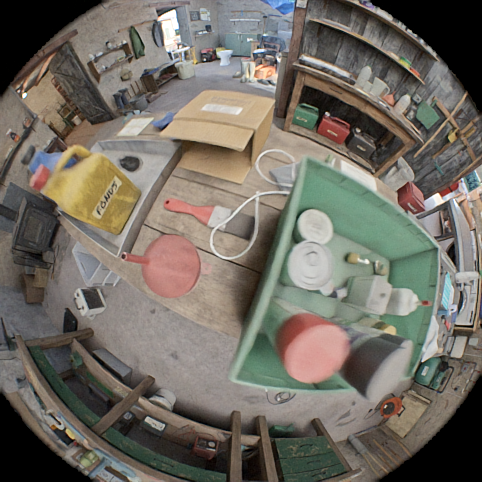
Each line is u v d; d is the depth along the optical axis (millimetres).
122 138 430
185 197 356
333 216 276
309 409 796
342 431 611
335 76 520
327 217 273
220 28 1439
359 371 80
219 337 1004
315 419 729
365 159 1142
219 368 945
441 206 567
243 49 2040
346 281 303
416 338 134
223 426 777
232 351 978
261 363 174
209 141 244
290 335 118
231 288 310
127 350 960
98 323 1005
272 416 803
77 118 1762
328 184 210
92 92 928
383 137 927
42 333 656
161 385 892
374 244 286
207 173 358
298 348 102
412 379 638
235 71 1934
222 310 301
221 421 797
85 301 827
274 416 801
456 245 384
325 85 624
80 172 167
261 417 782
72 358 570
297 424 748
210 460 388
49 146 694
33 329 559
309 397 838
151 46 963
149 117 451
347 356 108
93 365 653
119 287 1084
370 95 506
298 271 207
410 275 220
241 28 1400
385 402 592
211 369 943
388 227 214
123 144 373
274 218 340
